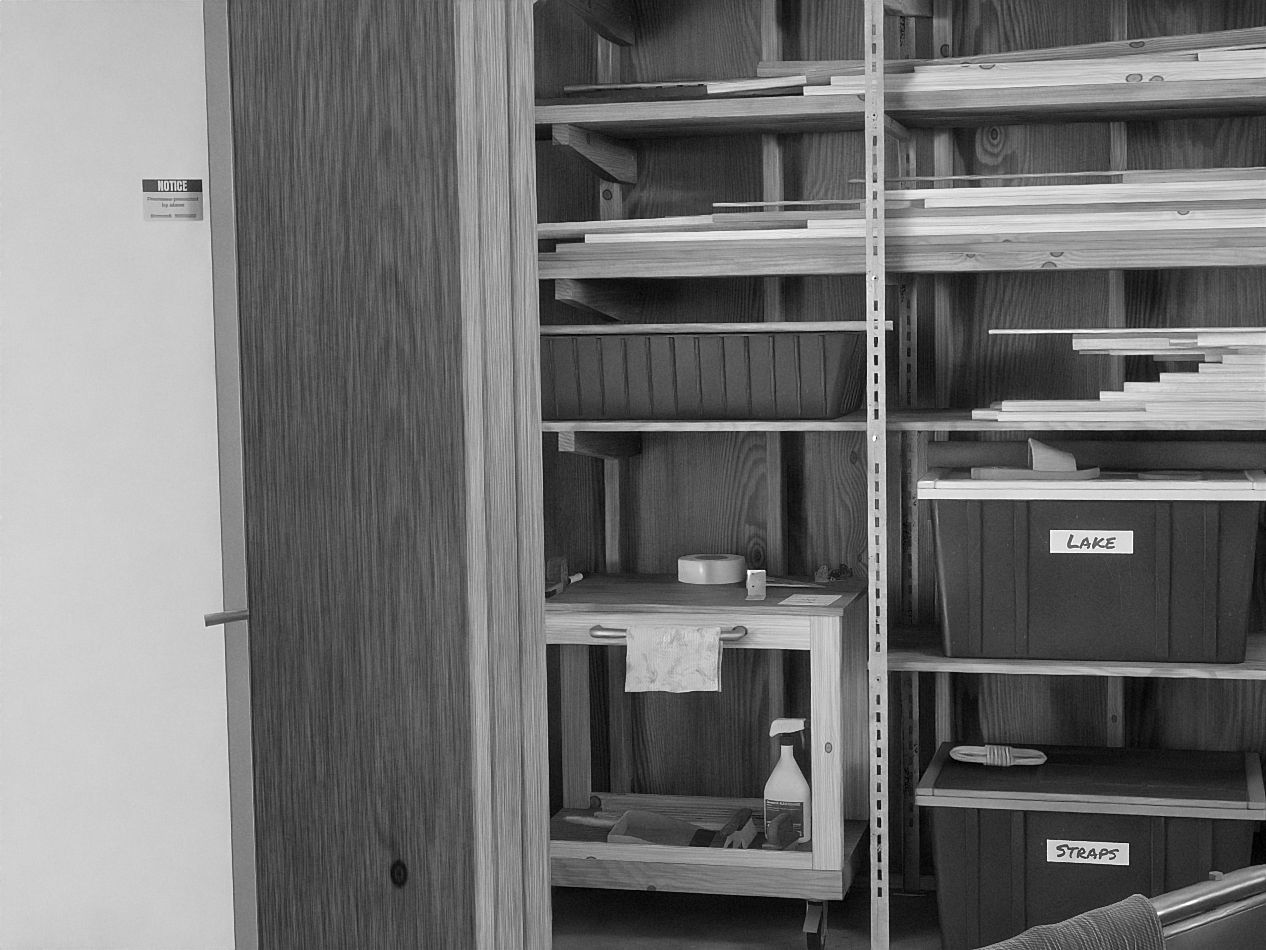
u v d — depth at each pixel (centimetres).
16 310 304.0
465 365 155.4
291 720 161.0
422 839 159.3
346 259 156.7
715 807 521.0
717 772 540.3
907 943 479.5
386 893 160.4
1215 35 438.2
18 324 304.2
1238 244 434.6
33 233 303.8
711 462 533.6
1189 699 511.0
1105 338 458.6
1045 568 454.0
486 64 158.8
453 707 157.8
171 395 311.3
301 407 158.5
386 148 155.2
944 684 515.7
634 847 476.8
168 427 311.5
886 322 474.4
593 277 467.0
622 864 477.6
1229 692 508.7
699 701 539.8
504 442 163.7
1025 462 480.8
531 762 171.2
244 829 317.2
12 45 301.0
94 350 307.6
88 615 310.3
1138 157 502.7
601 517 541.6
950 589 459.3
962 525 456.5
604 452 500.3
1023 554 453.9
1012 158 509.6
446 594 157.2
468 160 155.4
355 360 157.2
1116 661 454.4
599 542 542.3
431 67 153.9
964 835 462.3
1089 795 452.3
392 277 156.0
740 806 519.5
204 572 314.7
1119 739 506.9
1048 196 441.8
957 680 523.8
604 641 474.3
